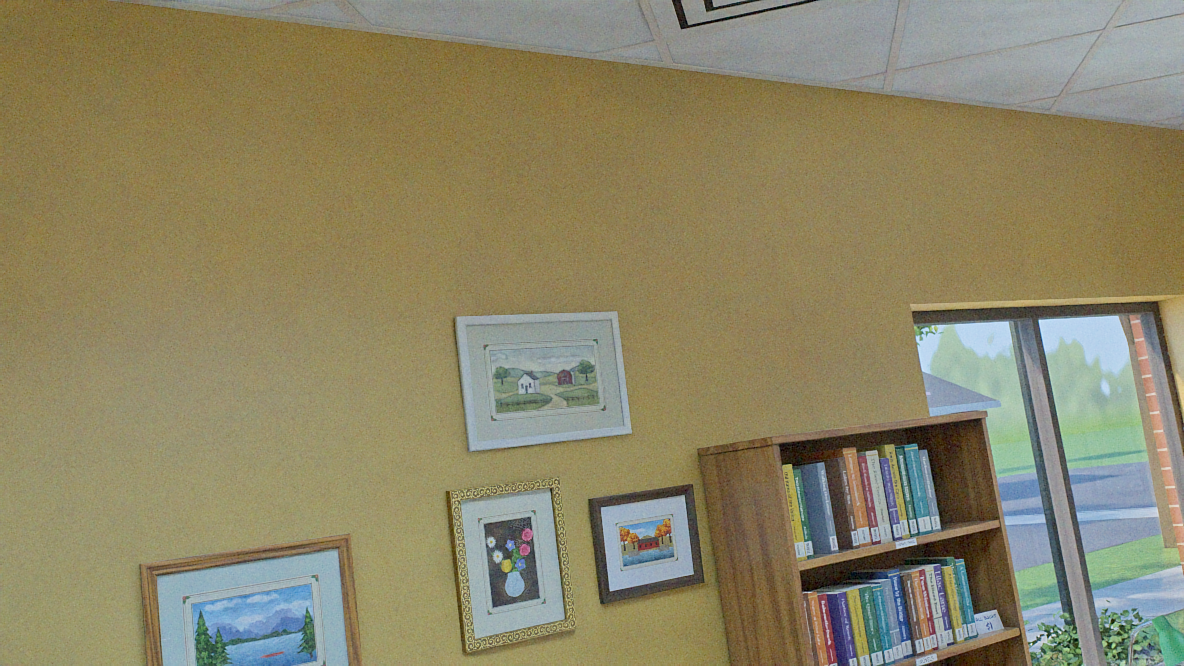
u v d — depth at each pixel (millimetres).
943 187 3564
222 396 2190
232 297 2239
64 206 2098
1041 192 3857
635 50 2869
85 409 2049
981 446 2997
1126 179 4177
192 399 2157
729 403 2899
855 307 3231
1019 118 3871
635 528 2648
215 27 2330
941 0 2819
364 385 2357
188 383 2159
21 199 2059
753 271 3037
